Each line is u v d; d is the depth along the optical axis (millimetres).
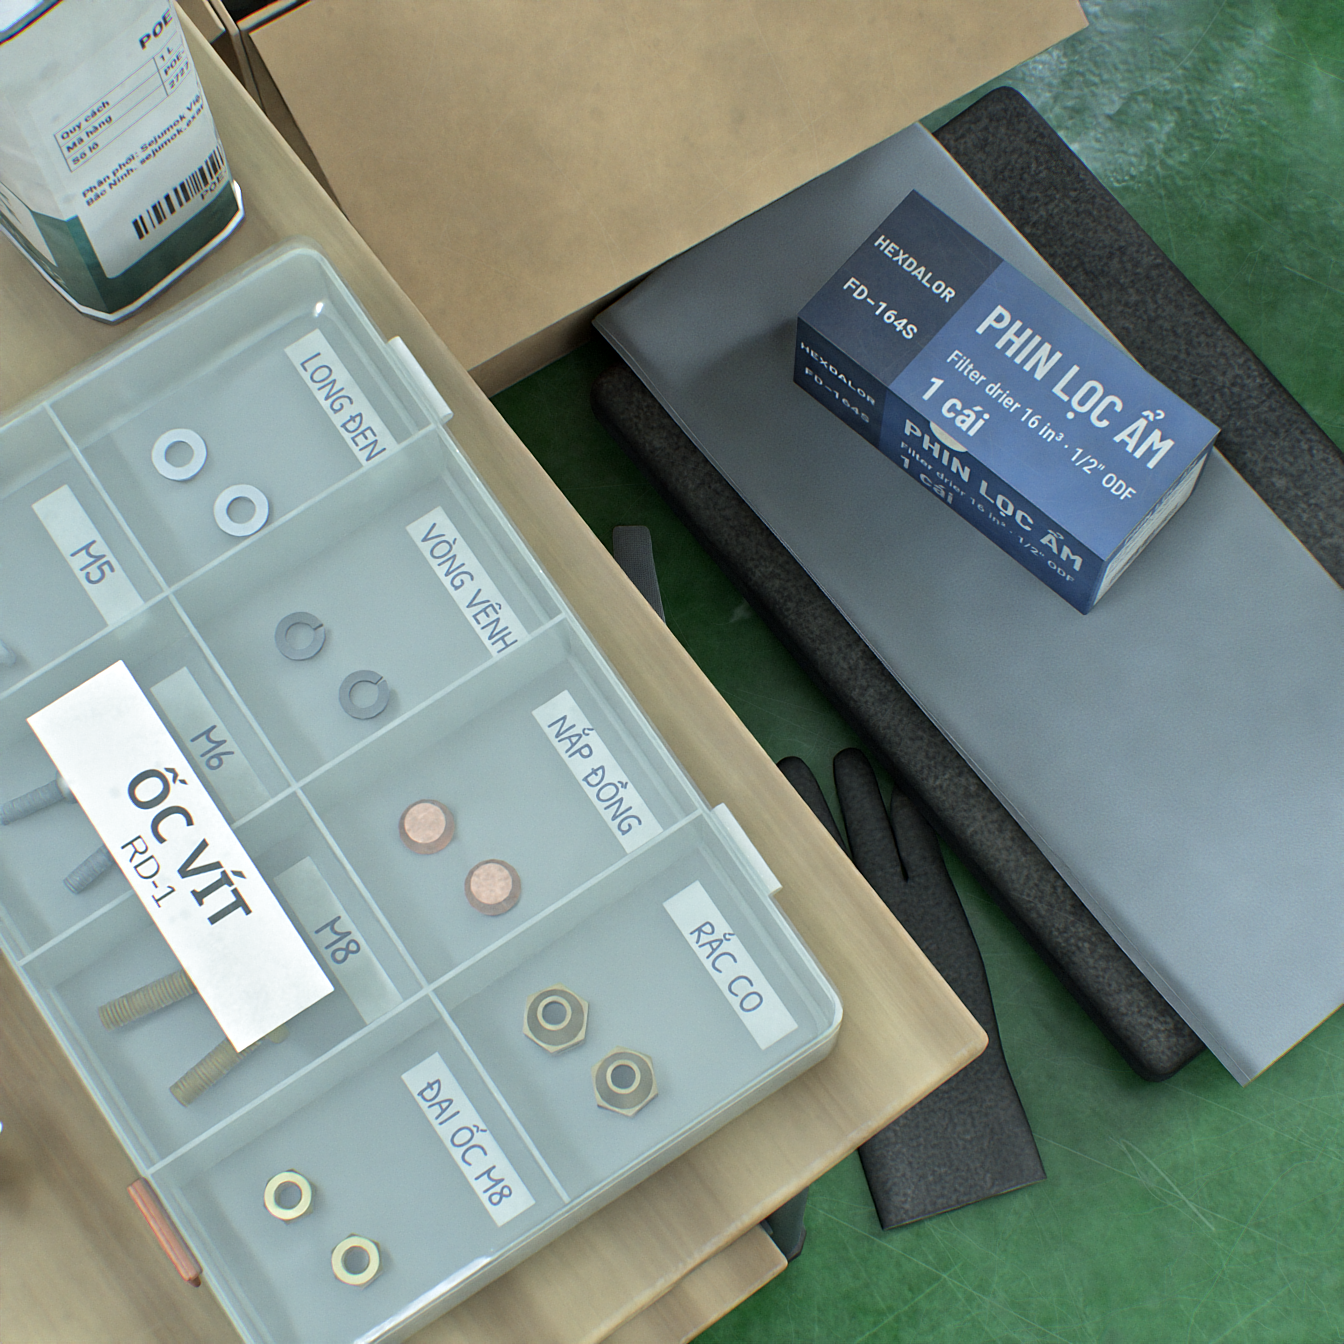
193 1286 872
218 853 859
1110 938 1522
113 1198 879
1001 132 1645
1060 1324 1513
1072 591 1544
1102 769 1538
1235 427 1597
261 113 973
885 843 1574
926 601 1564
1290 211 1673
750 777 910
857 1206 1530
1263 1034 1501
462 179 1220
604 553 931
